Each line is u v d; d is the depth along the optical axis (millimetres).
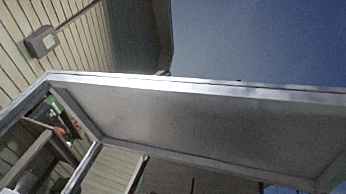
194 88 497
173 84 524
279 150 619
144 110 695
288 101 413
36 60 2031
